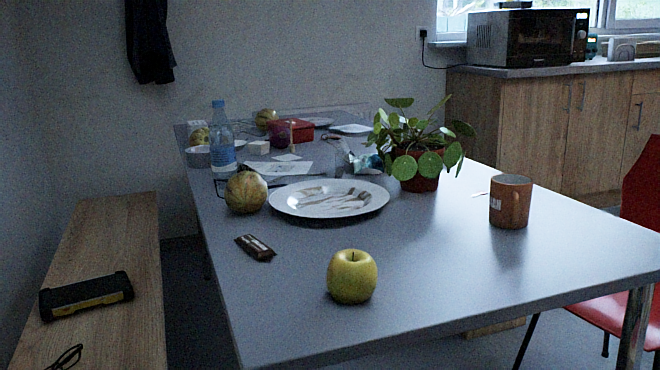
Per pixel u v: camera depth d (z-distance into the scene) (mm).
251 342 644
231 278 814
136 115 2492
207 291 2280
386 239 943
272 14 2573
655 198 1454
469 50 2796
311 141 1791
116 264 1545
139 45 2234
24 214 1925
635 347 914
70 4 2269
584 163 2848
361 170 1349
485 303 715
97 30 2334
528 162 2713
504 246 895
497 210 966
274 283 793
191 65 2512
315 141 1789
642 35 3287
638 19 3370
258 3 2535
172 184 2642
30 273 1899
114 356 1099
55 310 1233
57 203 2482
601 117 2797
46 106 2350
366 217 1056
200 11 2457
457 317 683
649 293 880
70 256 1613
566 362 1715
